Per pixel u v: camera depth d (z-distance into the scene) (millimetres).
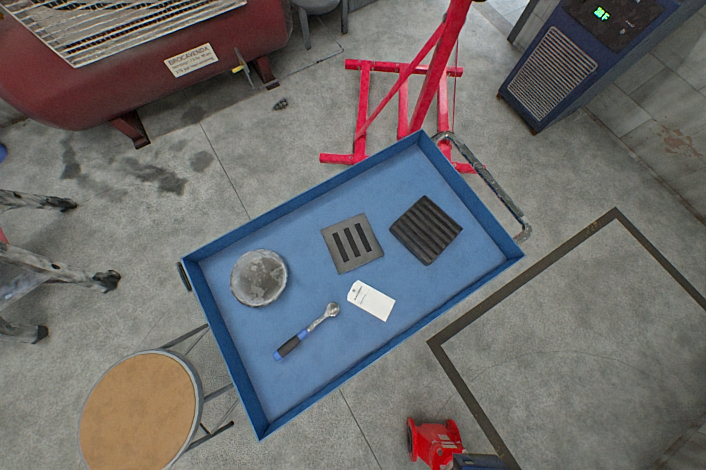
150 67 1318
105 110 1380
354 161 1530
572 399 1290
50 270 1139
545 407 1278
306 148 1699
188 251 1481
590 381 1316
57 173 1614
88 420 720
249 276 655
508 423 1255
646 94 1510
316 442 1219
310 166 1659
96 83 1256
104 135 1703
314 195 716
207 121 1749
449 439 1060
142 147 1680
